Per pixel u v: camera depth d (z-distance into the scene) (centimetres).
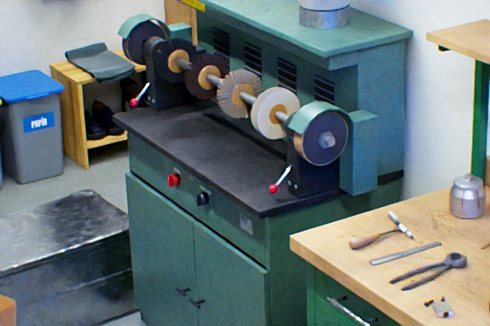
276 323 381.4
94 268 461.3
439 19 359.0
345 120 359.7
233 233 387.5
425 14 363.9
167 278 433.3
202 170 389.9
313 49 356.9
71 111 600.8
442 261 311.3
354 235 329.2
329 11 369.5
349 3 376.4
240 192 374.2
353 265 314.2
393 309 296.5
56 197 576.1
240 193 373.5
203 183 397.1
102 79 588.5
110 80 590.9
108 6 618.4
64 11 607.2
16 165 587.3
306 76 388.1
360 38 361.8
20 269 441.7
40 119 581.5
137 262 452.7
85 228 465.5
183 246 416.2
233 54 423.9
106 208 480.6
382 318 307.1
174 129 421.7
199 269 409.8
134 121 429.6
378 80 368.7
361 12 385.0
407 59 376.2
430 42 365.0
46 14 602.8
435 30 333.2
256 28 387.0
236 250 386.6
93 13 615.4
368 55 363.7
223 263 393.9
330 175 371.6
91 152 623.1
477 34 328.9
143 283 452.5
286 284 378.4
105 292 467.5
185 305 425.8
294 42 364.6
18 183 591.9
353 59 361.4
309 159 354.5
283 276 376.8
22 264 441.7
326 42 359.5
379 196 386.3
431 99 370.8
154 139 414.3
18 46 600.7
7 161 597.0
